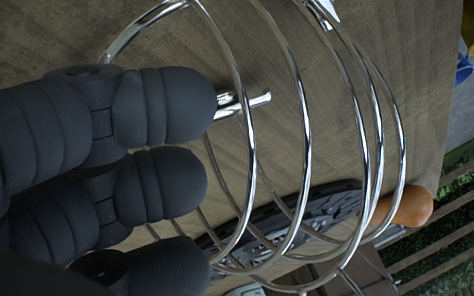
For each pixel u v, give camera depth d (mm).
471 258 5725
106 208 117
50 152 91
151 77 107
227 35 233
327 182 561
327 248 1103
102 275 121
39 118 89
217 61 249
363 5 256
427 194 776
